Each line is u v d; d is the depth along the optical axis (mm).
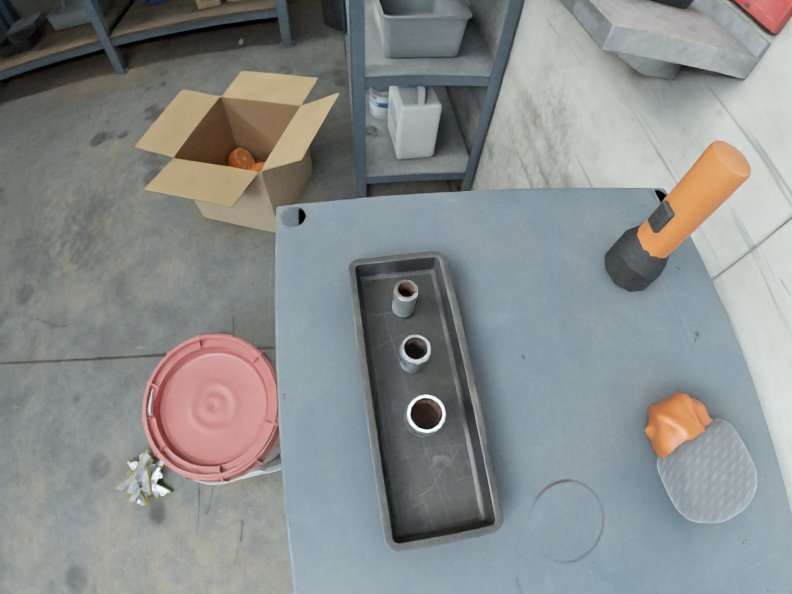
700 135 392
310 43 1838
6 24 1692
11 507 836
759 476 249
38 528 823
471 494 247
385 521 222
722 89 343
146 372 1061
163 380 803
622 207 368
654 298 322
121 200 1343
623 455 261
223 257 1243
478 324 305
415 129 1178
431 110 1119
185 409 796
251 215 1220
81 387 1023
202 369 838
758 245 334
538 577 223
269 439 754
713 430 227
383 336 295
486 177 1201
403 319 301
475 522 236
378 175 1266
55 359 1054
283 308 304
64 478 898
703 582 215
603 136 593
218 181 989
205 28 1936
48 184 1382
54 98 1670
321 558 227
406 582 222
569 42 632
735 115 334
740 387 285
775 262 313
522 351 296
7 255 1218
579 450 263
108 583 787
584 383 286
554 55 693
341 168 1429
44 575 767
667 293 325
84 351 1074
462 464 256
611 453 262
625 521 239
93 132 1526
